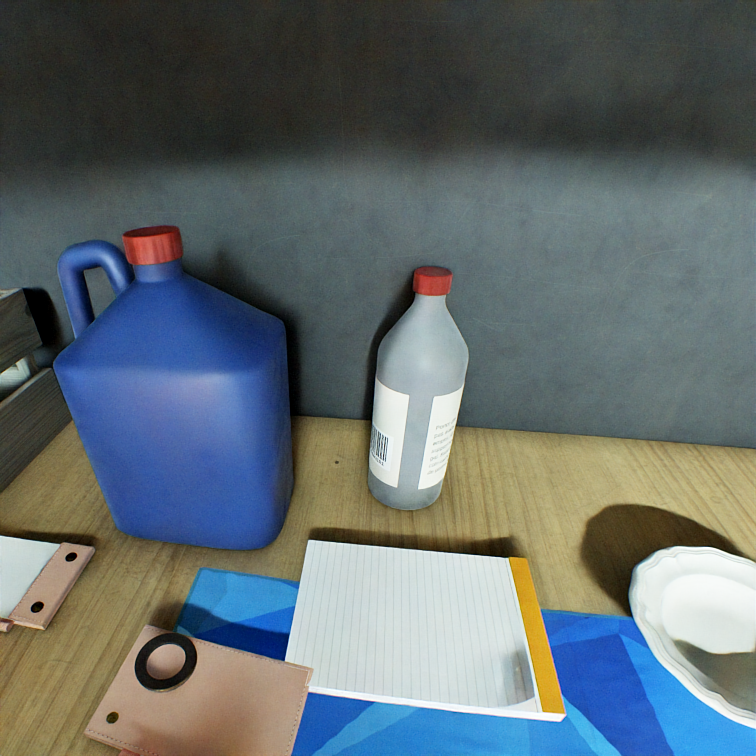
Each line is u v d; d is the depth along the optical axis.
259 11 0.382
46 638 0.388
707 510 0.472
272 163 0.463
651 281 0.462
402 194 0.460
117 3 0.392
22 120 0.471
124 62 0.424
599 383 0.545
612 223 0.437
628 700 0.322
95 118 0.460
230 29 0.394
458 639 0.361
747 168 0.379
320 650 0.359
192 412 0.355
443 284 0.368
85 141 0.477
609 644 0.359
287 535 0.475
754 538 0.436
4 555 0.457
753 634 0.345
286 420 0.442
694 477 0.516
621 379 0.536
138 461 0.399
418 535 0.467
